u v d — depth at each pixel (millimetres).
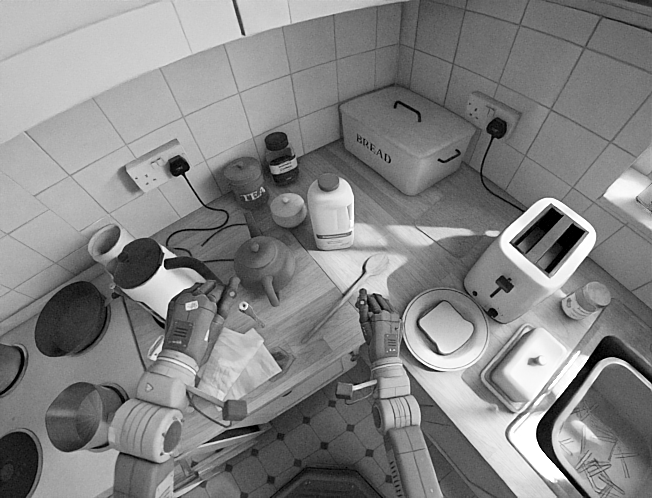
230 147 768
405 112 791
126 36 247
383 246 733
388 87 887
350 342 604
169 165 637
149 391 301
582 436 557
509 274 486
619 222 547
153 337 632
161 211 775
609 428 557
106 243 689
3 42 192
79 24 219
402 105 769
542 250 479
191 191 794
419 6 662
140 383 305
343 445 1191
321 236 679
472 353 549
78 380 572
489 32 562
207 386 538
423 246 724
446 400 517
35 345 626
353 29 688
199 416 528
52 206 560
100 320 618
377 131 742
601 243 613
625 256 569
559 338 557
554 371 470
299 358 592
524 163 699
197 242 783
